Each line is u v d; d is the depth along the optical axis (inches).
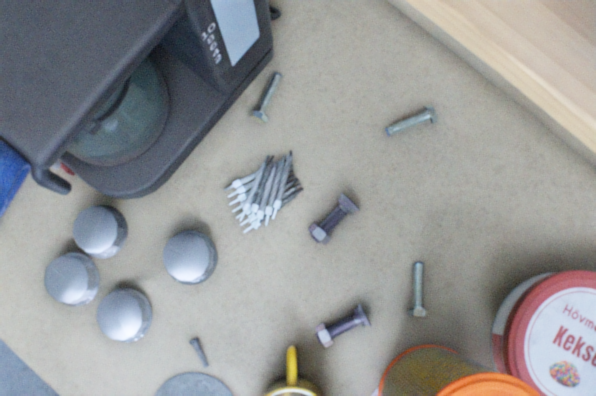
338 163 30.00
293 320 29.16
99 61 18.23
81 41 18.31
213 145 30.14
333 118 30.26
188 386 28.67
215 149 30.12
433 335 29.03
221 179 29.95
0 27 18.40
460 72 30.50
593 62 11.03
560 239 29.51
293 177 29.94
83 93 18.12
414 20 30.63
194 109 28.74
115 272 29.46
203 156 30.08
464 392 18.90
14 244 29.64
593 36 11.09
